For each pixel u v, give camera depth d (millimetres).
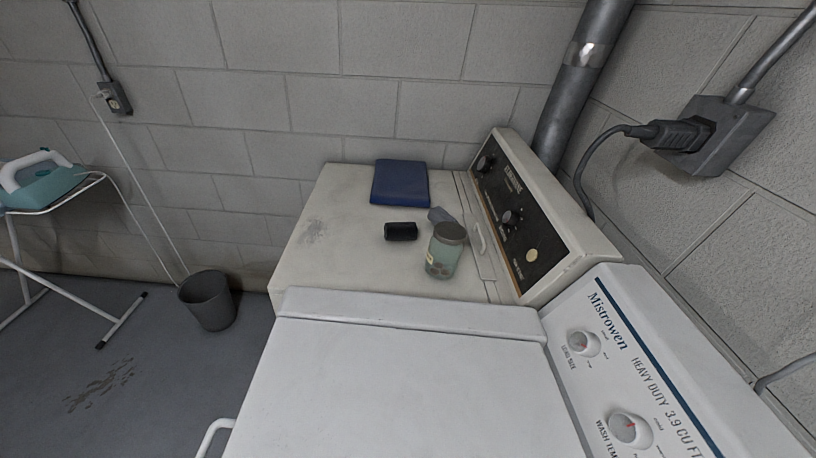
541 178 728
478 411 434
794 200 397
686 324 404
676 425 342
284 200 1340
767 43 440
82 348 1511
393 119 1055
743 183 455
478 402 444
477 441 405
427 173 1117
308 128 1107
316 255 750
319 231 825
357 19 873
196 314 1470
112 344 1532
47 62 1042
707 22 528
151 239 1602
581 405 457
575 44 749
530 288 614
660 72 613
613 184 715
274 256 1595
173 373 1424
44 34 983
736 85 475
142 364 1454
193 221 1482
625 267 488
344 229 836
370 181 1057
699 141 474
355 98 1020
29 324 1611
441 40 887
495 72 928
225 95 1057
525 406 441
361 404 438
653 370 379
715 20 515
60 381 1382
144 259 1723
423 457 389
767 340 412
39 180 966
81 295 1771
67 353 1488
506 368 486
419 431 412
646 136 494
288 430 409
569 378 490
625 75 706
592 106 814
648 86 640
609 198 724
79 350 1502
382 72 959
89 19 941
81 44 992
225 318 1569
